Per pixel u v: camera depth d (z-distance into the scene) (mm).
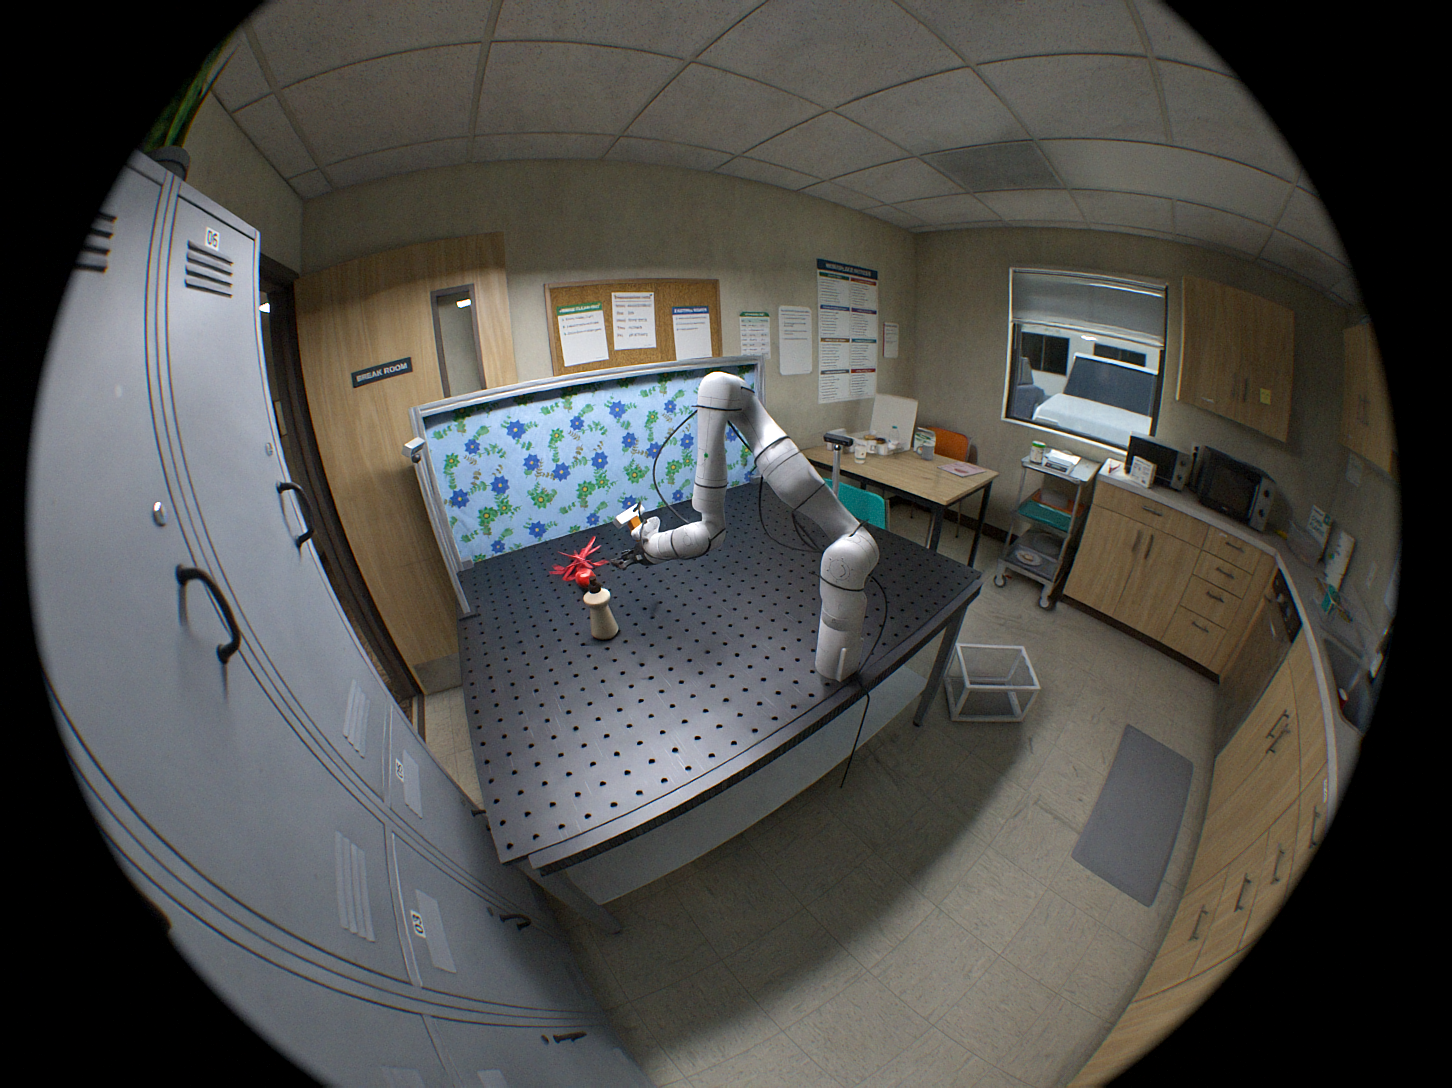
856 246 2376
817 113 1064
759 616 1075
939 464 2315
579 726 757
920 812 1128
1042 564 2130
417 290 1151
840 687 824
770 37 610
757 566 1307
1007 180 1286
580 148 1262
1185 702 1067
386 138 699
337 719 385
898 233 2542
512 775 634
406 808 457
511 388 1253
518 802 582
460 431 1238
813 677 860
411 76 458
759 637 998
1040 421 2420
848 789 1274
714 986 659
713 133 1258
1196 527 1155
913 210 2090
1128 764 962
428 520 1478
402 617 1524
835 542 757
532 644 993
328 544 1284
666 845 943
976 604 2180
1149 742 995
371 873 263
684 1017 561
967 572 1177
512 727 743
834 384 2677
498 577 1305
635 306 1800
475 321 1318
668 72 790
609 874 850
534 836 528
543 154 1243
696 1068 395
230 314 232
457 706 1660
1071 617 1910
